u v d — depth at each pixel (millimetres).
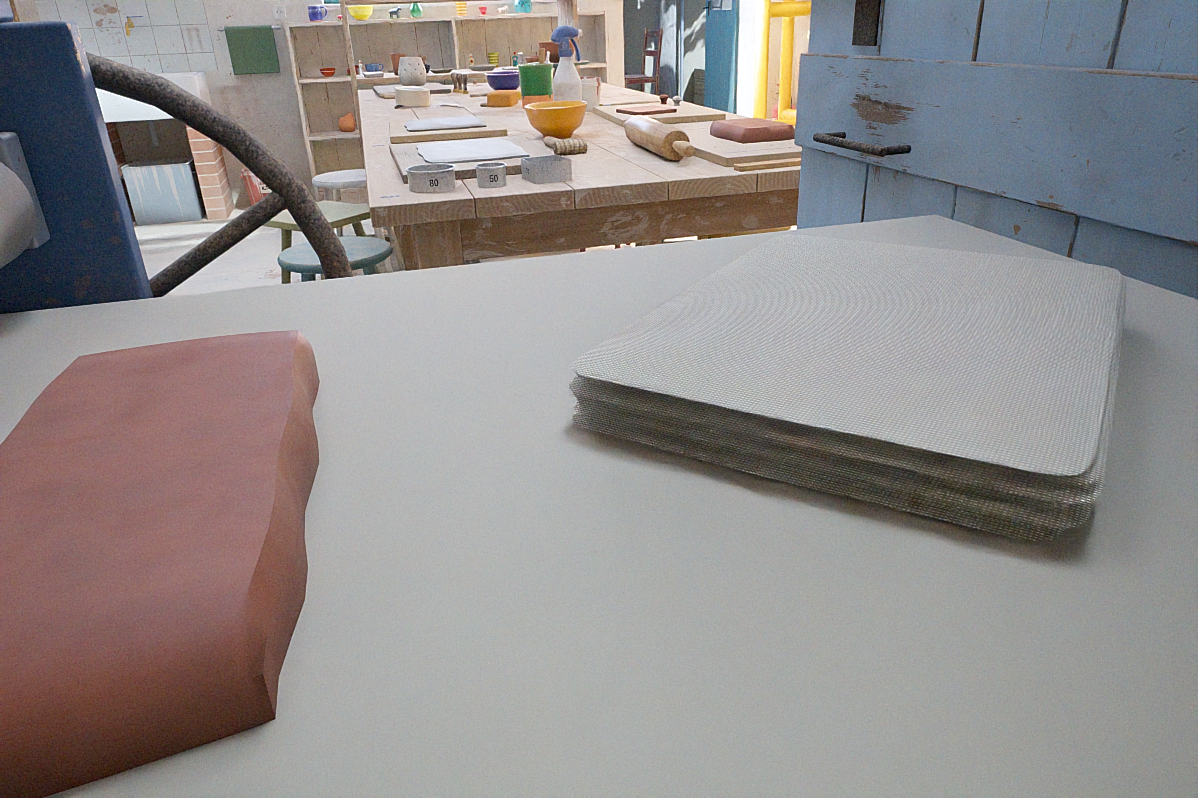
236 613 211
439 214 1331
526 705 214
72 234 560
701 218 1543
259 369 355
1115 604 241
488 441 348
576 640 235
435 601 253
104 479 273
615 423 344
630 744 201
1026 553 265
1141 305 471
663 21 8778
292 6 4825
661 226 1529
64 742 190
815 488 300
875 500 291
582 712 211
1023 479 268
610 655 229
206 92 4768
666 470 321
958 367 327
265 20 4817
